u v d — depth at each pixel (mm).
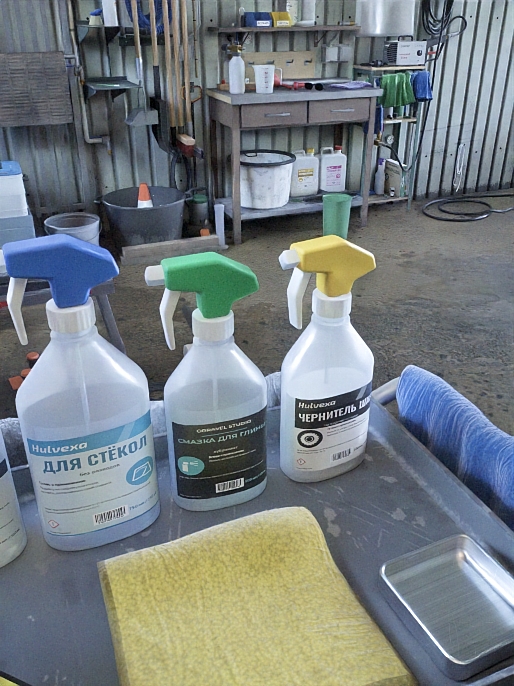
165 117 3433
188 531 581
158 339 2762
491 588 519
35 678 454
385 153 4458
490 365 2561
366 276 3401
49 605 509
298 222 4251
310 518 559
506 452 598
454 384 2434
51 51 3231
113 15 3057
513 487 583
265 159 4066
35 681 452
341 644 462
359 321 2921
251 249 3781
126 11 3454
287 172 3824
